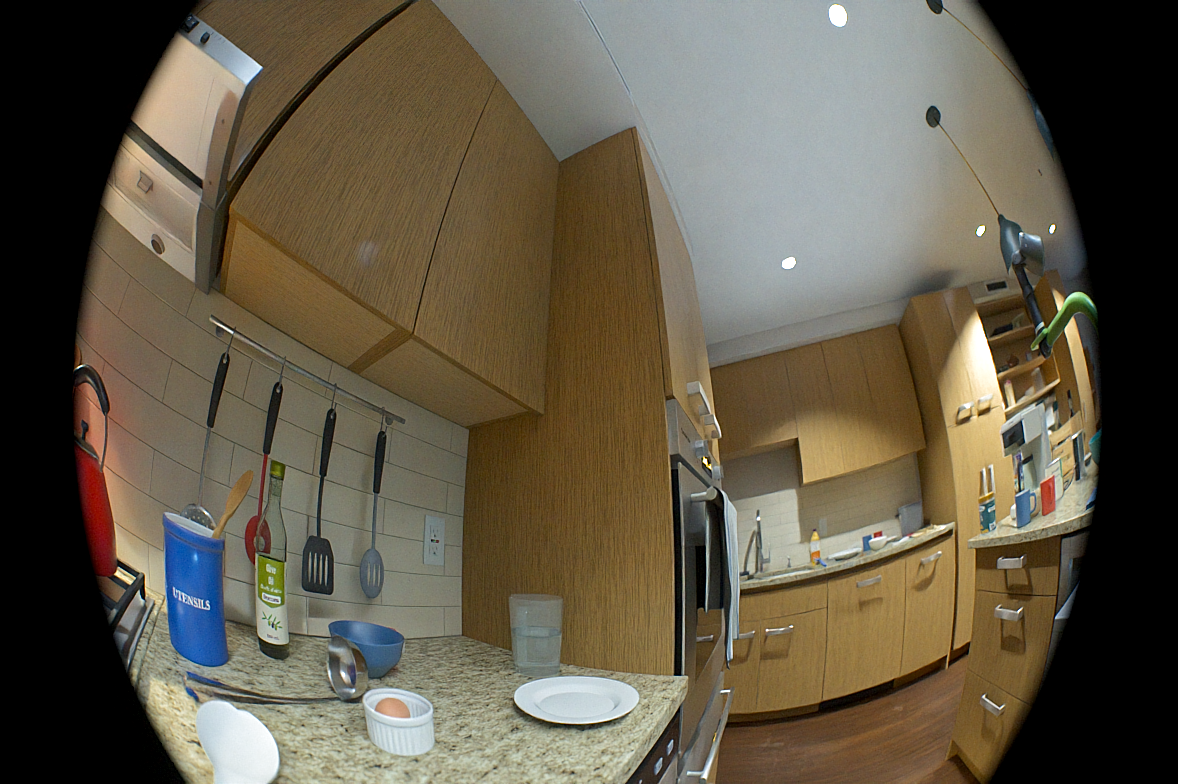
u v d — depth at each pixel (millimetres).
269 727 134
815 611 1572
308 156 345
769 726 1435
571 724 378
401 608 687
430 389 787
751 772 1034
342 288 430
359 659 317
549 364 939
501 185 858
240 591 328
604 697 468
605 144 1129
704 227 1692
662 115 1160
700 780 494
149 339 183
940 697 636
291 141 307
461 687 466
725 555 767
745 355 2562
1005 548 354
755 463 2633
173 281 234
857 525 2018
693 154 1312
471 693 450
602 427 805
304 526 512
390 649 415
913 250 1445
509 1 650
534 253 970
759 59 851
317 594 498
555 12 702
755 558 2403
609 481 758
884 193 1189
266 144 295
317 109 342
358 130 436
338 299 469
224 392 374
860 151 1045
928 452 1618
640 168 999
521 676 569
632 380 800
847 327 2131
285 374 520
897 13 347
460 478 965
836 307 2148
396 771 190
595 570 712
